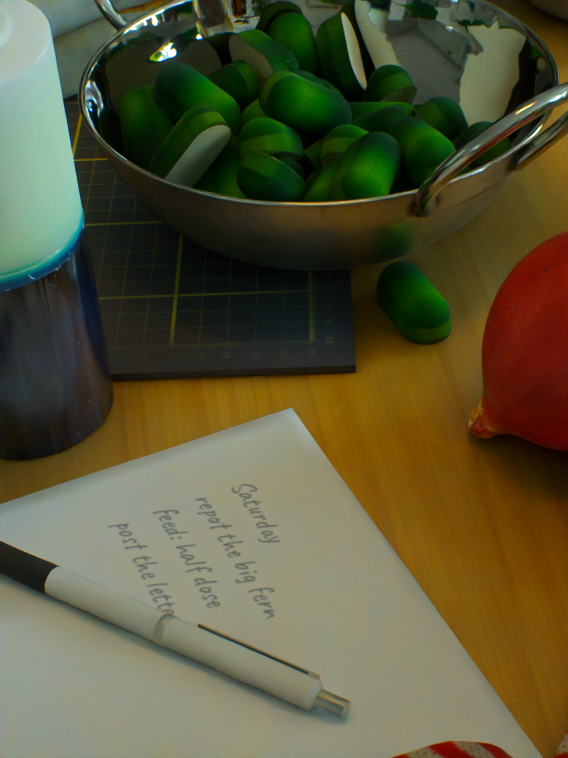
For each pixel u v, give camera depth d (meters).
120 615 0.432
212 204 0.510
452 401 0.510
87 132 0.654
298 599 0.444
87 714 0.414
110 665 0.427
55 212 0.440
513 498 0.473
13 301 0.449
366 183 0.510
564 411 0.450
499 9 0.601
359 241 0.518
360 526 0.466
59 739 0.408
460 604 0.440
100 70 0.587
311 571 0.452
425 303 0.529
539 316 0.447
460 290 0.559
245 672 0.415
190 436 0.502
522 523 0.464
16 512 0.477
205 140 0.547
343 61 0.609
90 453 0.498
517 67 0.593
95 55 0.586
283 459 0.491
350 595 0.444
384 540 0.460
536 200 0.603
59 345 0.469
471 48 0.615
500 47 0.603
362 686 0.418
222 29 0.634
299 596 0.444
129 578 0.453
